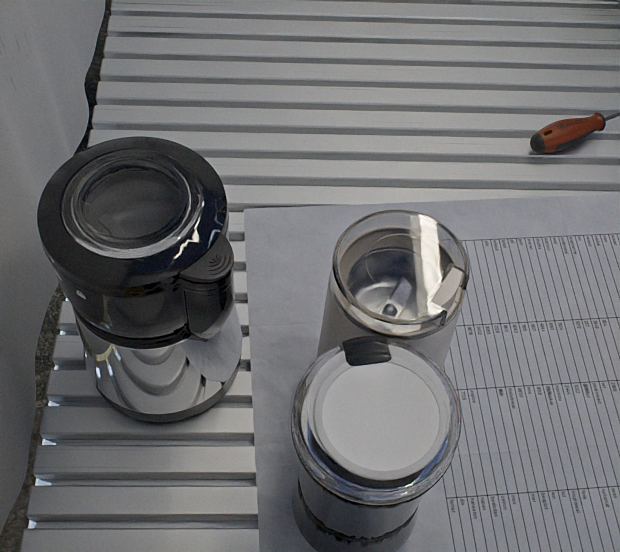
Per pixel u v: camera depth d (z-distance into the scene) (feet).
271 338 2.268
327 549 1.878
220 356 1.998
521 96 2.778
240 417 2.148
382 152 2.627
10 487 1.961
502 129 2.699
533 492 2.081
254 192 2.521
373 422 1.520
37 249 2.146
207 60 2.834
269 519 2.016
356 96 2.743
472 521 2.036
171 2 2.933
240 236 2.460
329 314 1.843
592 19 2.989
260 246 2.421
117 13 2.918
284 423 2.144
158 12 2.917
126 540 1.976
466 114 2.725
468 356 2.268
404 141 2.653
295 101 2.721
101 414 2.135
